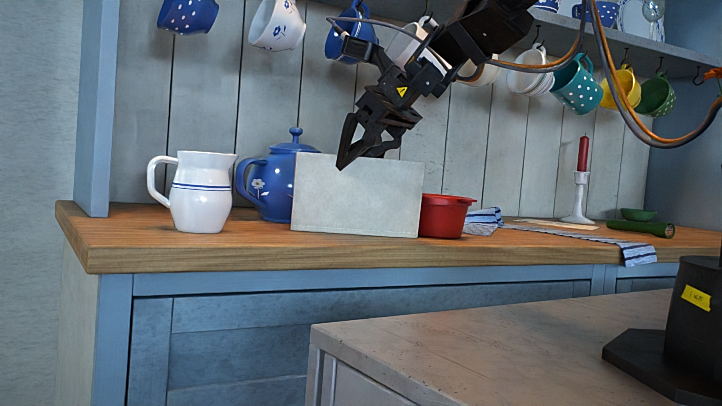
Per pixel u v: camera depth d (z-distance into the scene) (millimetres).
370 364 426
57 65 965
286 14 887
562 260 903
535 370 423
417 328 508
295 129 931
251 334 684
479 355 447
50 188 976
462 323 538
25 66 944
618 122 1627
